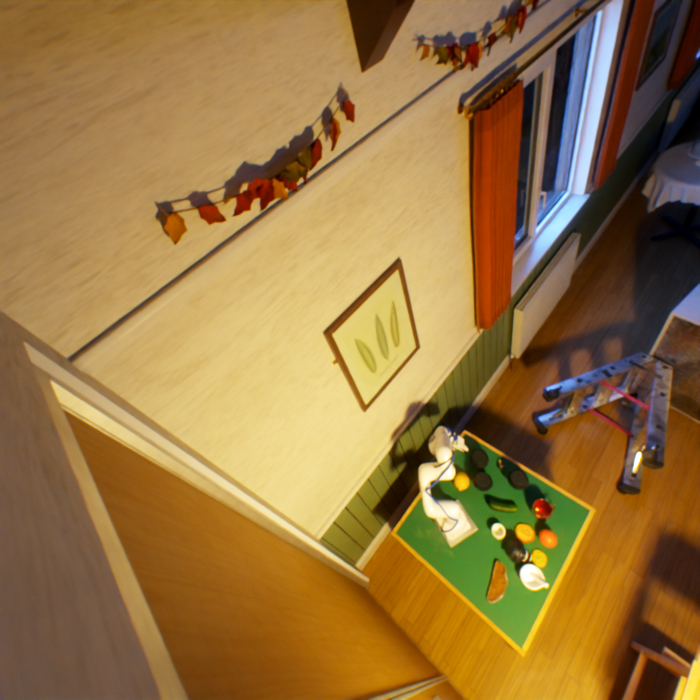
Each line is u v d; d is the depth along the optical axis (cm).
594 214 352.9
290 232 107.5
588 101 259.0
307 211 109.0
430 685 141.0
